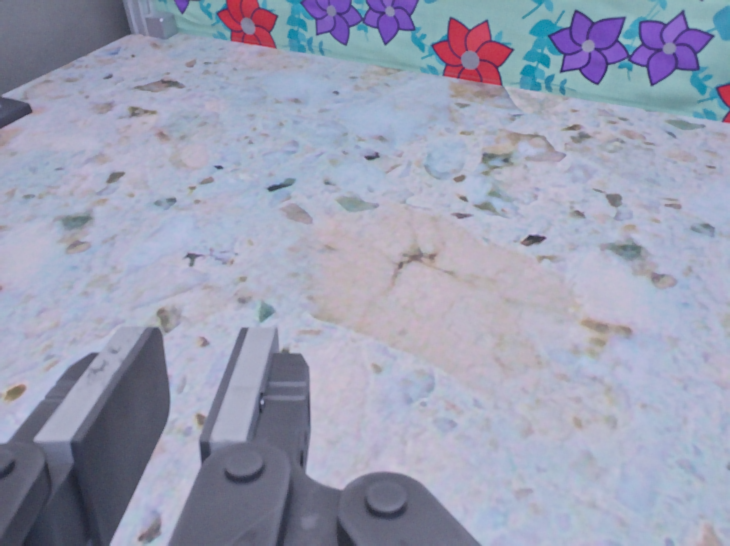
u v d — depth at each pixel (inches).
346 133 24.68
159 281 18.00
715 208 20.29
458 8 26.58
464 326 16.39
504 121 25.22
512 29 26.14
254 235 19.62
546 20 25.34
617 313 16.66
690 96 24.74
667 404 14.35
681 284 17.50
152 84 28.64
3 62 30.70
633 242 19.00
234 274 18.18
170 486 12.98
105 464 3.75
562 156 23.01
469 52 27.53
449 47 27.78
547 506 12.49
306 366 4.46
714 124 24.70
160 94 27.79
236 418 3.63
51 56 33.01
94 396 3.81
